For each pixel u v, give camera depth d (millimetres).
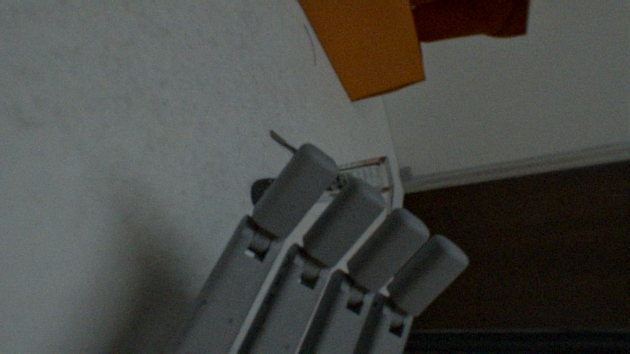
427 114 801
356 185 106
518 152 780
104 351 123
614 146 713
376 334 121
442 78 761
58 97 124
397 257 115
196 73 198
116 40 151
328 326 113
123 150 145
